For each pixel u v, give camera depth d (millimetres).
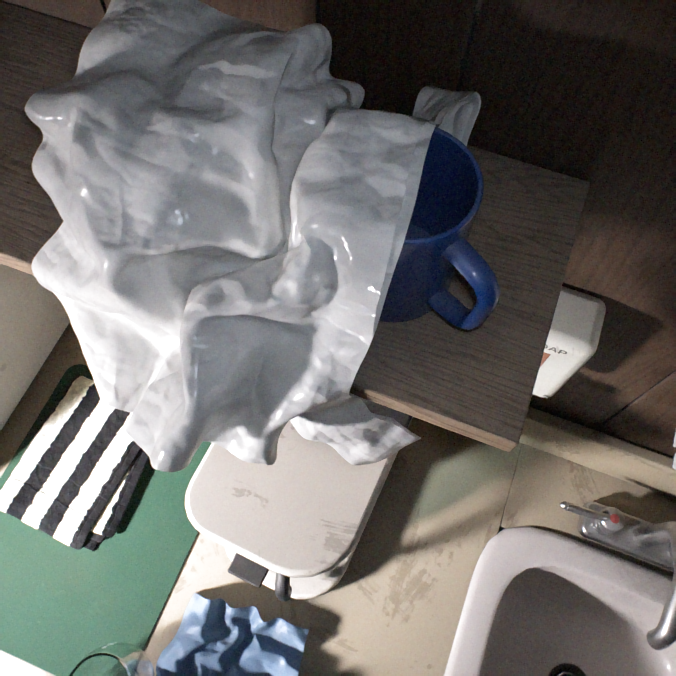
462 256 332
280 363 381
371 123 342
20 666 781
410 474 889
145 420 388
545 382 623
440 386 391
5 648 787
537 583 923
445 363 398
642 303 560
